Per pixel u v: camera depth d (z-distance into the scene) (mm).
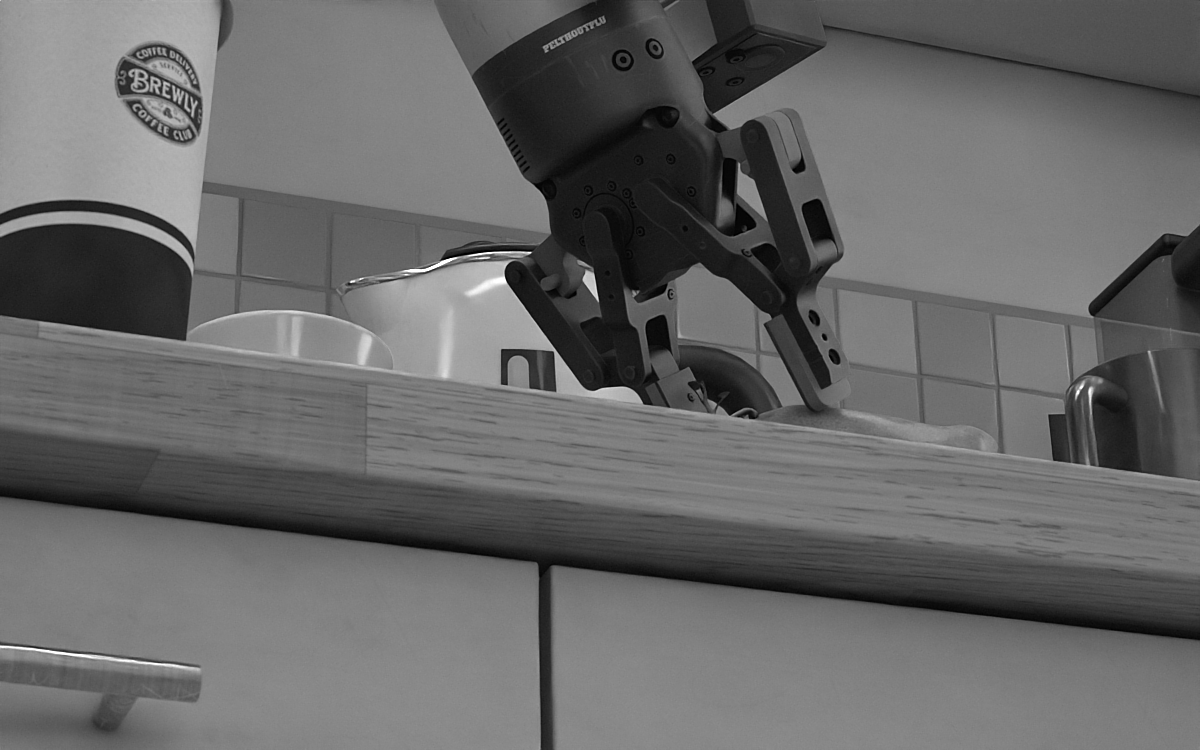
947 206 1944
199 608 1040
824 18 1959
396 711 1049
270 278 1762
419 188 1822
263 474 1032
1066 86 2015
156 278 1074
